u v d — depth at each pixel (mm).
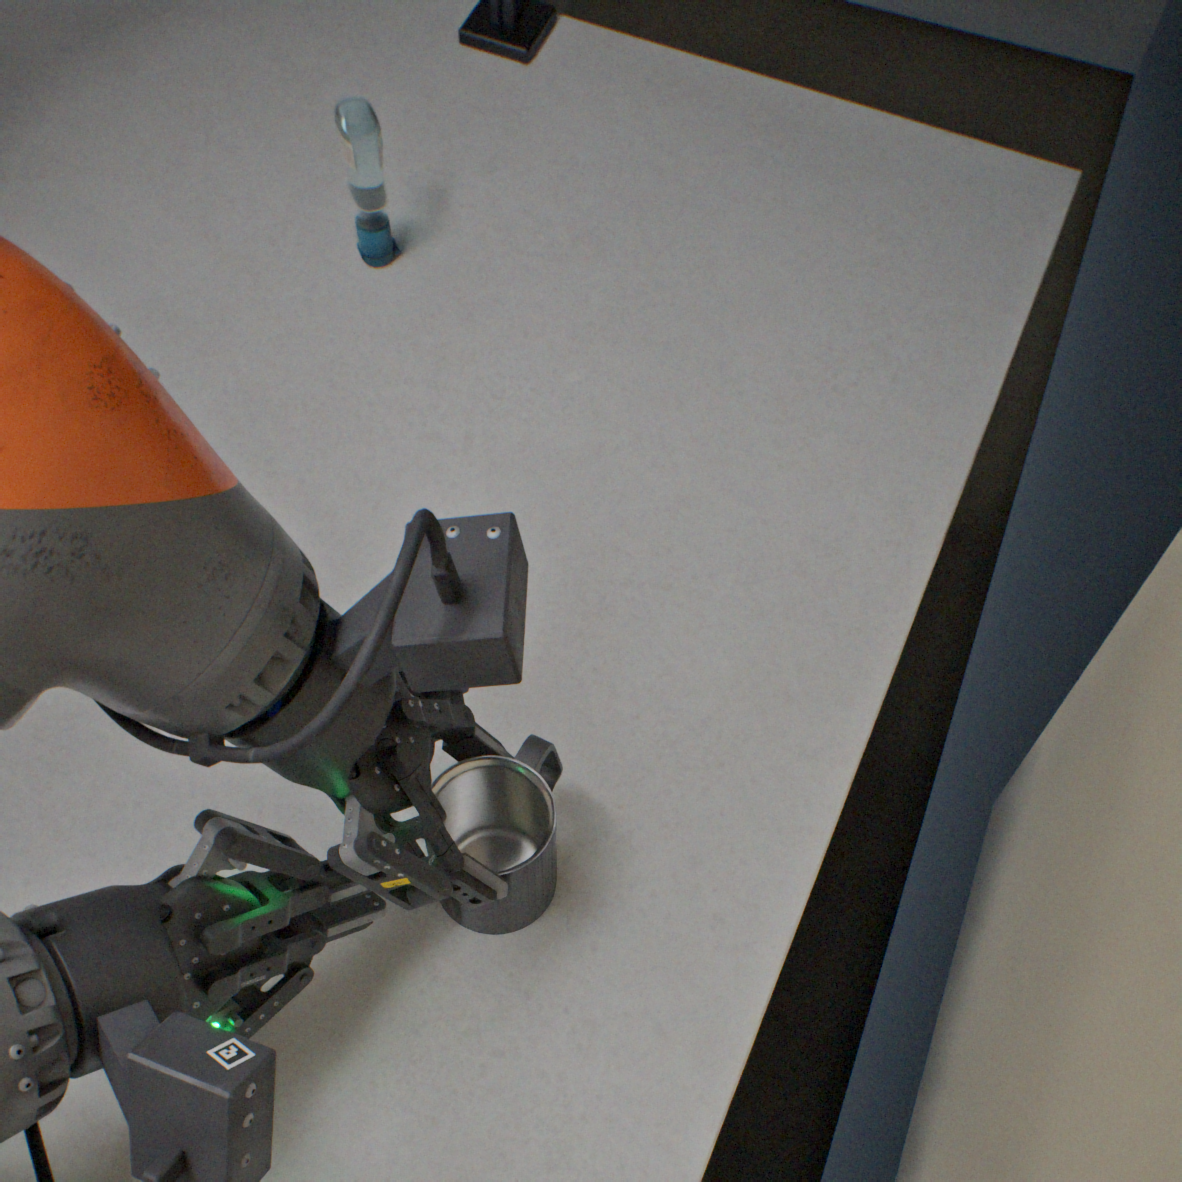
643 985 722
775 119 1004
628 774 774
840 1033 1523
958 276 944
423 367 894
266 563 500
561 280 930
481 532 521
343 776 573
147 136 975
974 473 1860
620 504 853
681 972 725
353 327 906
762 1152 1465
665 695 796
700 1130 691
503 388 889
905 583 835
